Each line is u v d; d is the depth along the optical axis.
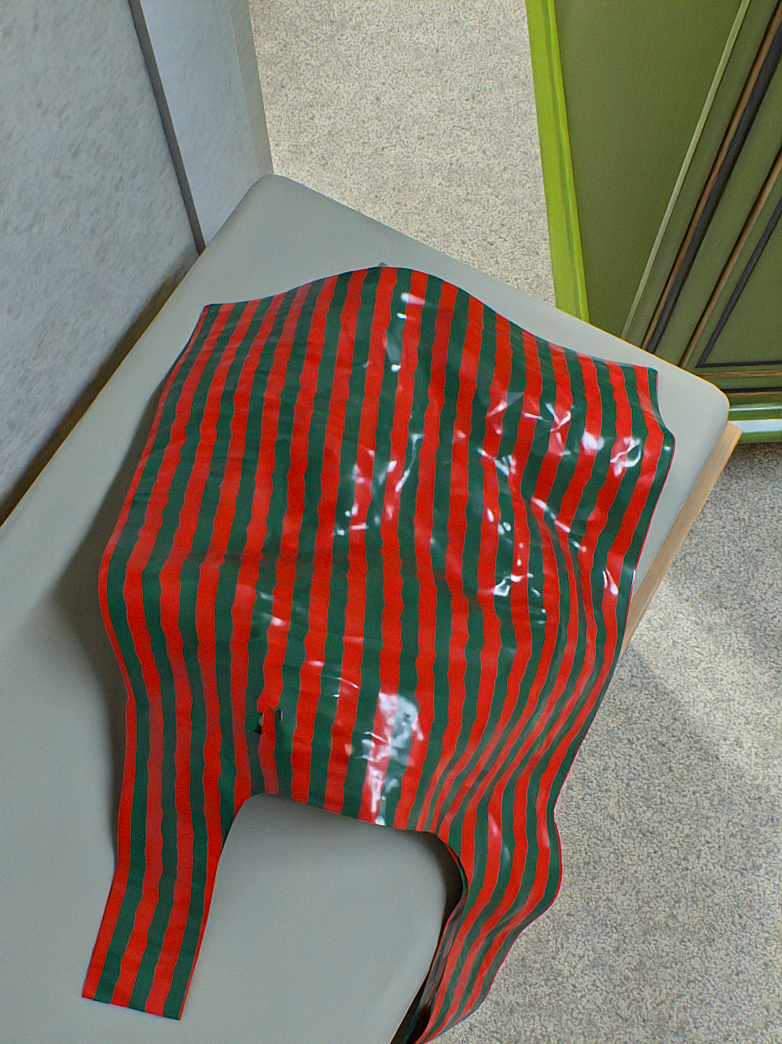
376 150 1.307
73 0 0.644
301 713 0.536
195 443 0.635
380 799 0.527
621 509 0.641
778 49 0.618
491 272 1.254
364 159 1.304
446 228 1.273
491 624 0.588
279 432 0.623
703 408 0.690
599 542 0.651
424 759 0.538
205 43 0.764
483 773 0.587
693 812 1.067
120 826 0.601
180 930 0.596
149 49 0.721
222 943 0.597
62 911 0.604
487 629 0.585
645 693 1.104
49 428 0.859
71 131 0.702
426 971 0.606
